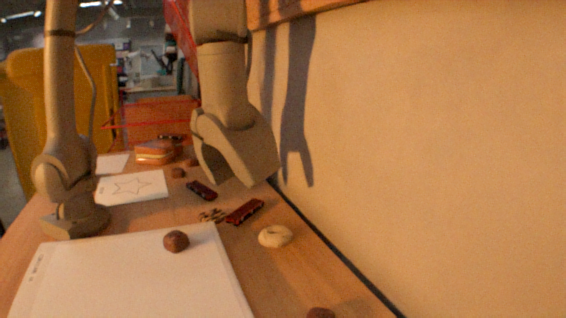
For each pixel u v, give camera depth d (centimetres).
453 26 17.8
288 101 46.9
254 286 29.0
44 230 30.8
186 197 47.8
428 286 22.8
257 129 37.2
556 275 11.9
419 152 23.1
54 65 25.3
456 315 19.6
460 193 19.5
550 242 12.5
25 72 85.2
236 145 33.9
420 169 23.2
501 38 14.4
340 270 32.3
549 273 12.4
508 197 15.6
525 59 13.1
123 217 39.2
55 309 18.3
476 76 16.9
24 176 134.5
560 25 10.2
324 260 34.1
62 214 31.3
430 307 22.5
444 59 19.2
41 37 676.3
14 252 25.6
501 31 14.2
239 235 38.3
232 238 37.4
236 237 37.7
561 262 11.7
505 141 15.5
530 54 12.7
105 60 130.7
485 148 17.1
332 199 37.5
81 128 126.1
